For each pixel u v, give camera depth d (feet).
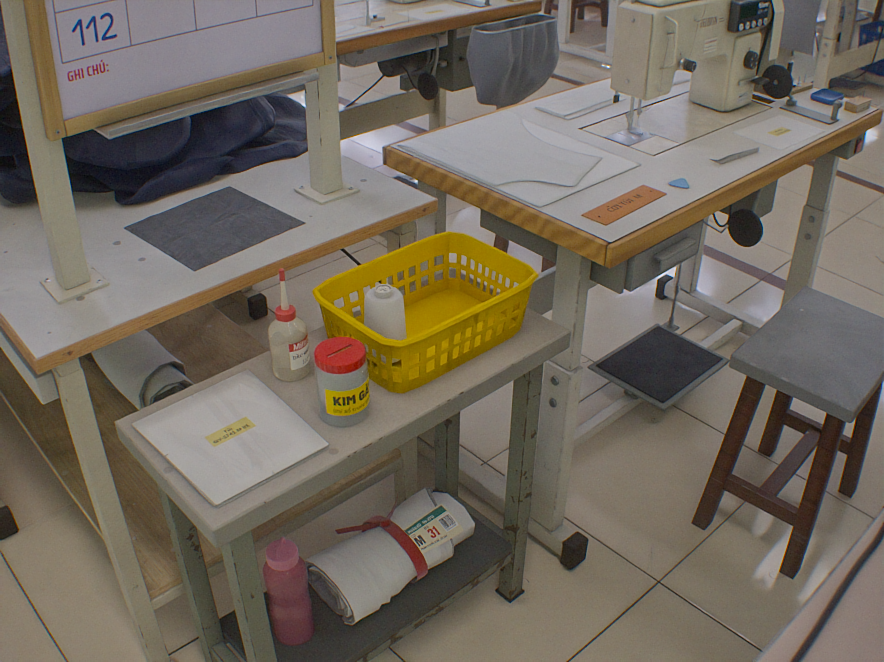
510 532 5.231
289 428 3.796
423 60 9.537
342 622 4.750
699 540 5.959
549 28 8.936
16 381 6.242
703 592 5.561
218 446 3.690
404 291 4.816
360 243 9.618
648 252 4.688
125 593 4.533
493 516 6.185
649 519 6.143
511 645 5.235
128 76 3.678
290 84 4.097
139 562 4.819
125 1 3.516
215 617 4.576
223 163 5.011
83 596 5.456
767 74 6.312
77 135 4.573
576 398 5.234
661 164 5.279
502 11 8.796
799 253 7.292
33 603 5.374
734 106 6.129
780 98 6.315
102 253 4.290
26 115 3.501
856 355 5.288
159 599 4.698
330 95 4.556
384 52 8.706
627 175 5.124
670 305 8.586
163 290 3.986
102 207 4.744
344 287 4.338
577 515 6.187
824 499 6.265
